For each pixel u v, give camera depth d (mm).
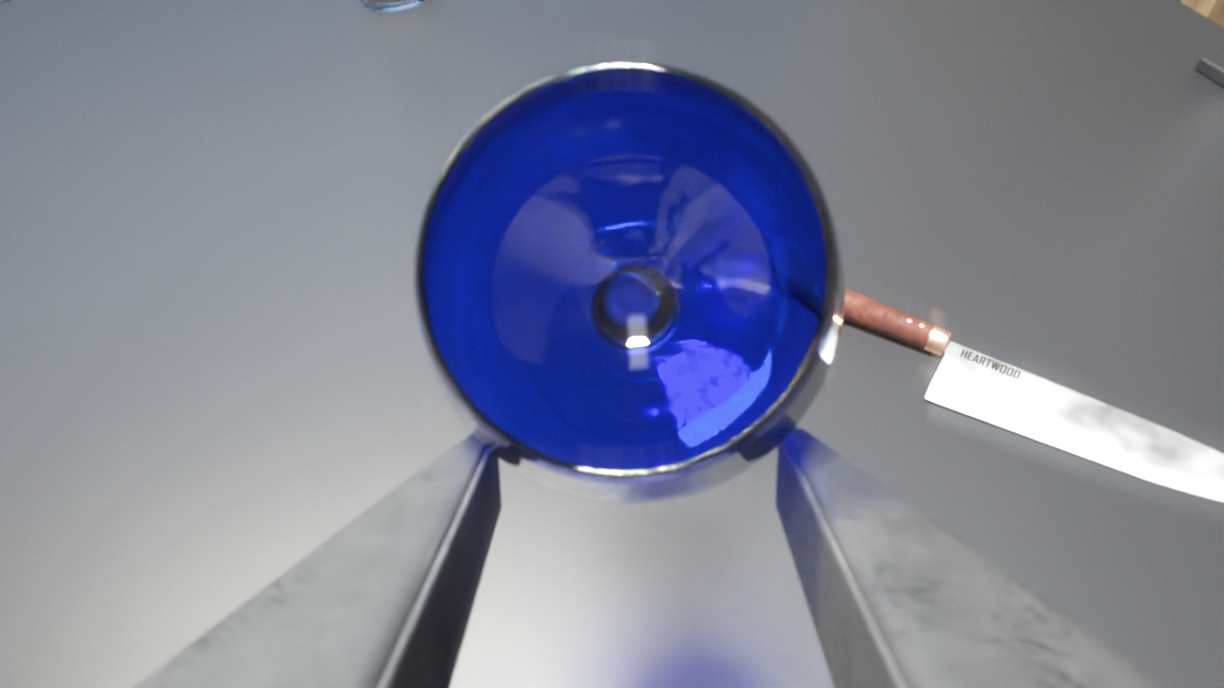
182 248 631
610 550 442
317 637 107
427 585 121
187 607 440
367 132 713
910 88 696
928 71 710
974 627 106
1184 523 429
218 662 102
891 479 458
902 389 497
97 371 554
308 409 520
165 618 436
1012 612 109
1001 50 722
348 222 637
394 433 503
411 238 619
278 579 122
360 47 808
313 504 475
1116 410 468
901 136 655
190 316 582
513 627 419
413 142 699
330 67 788
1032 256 560
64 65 825
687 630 411
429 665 119
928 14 770
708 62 745
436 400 517
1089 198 593
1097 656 100
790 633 407
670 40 775
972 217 589
